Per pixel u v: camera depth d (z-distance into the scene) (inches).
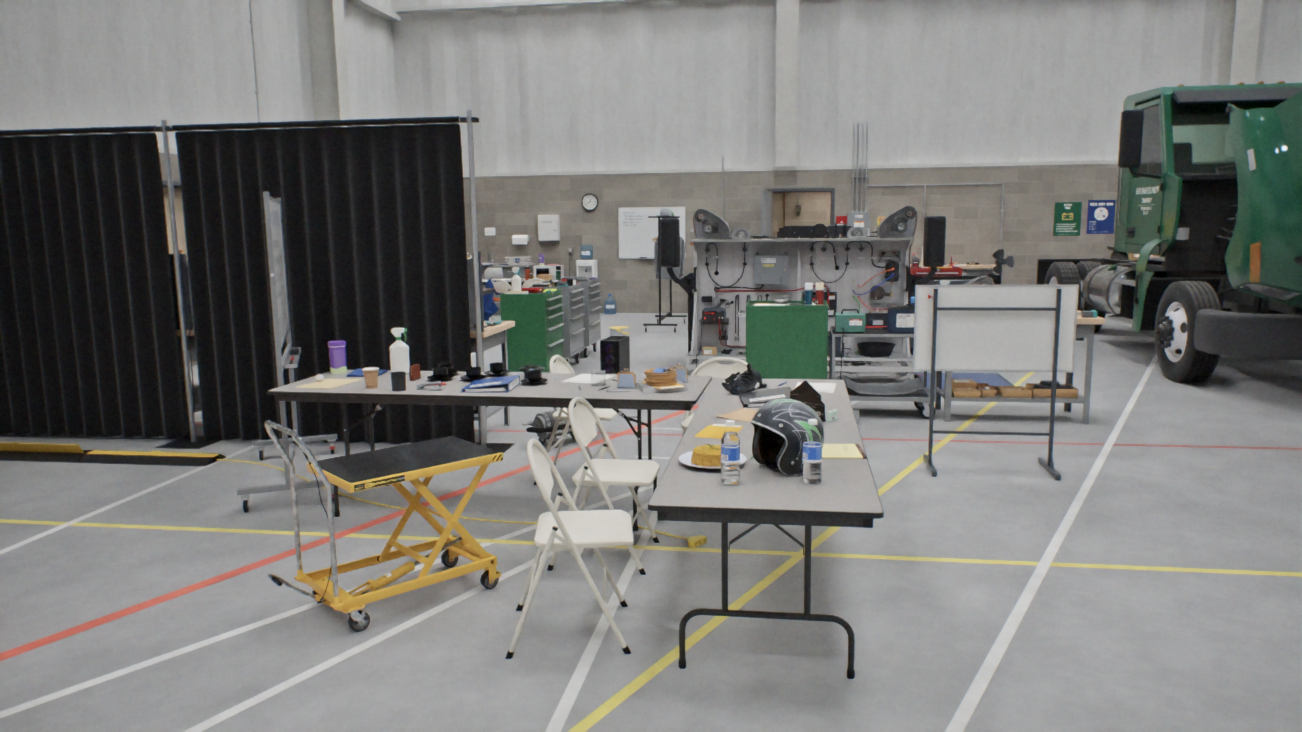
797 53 600.01
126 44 392.78
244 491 209.47
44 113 352.49
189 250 268.24
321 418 270.53
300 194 262.93
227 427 275.72
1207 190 374.15
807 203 732.12
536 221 654.81
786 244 375.78
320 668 135.66
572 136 647.05
